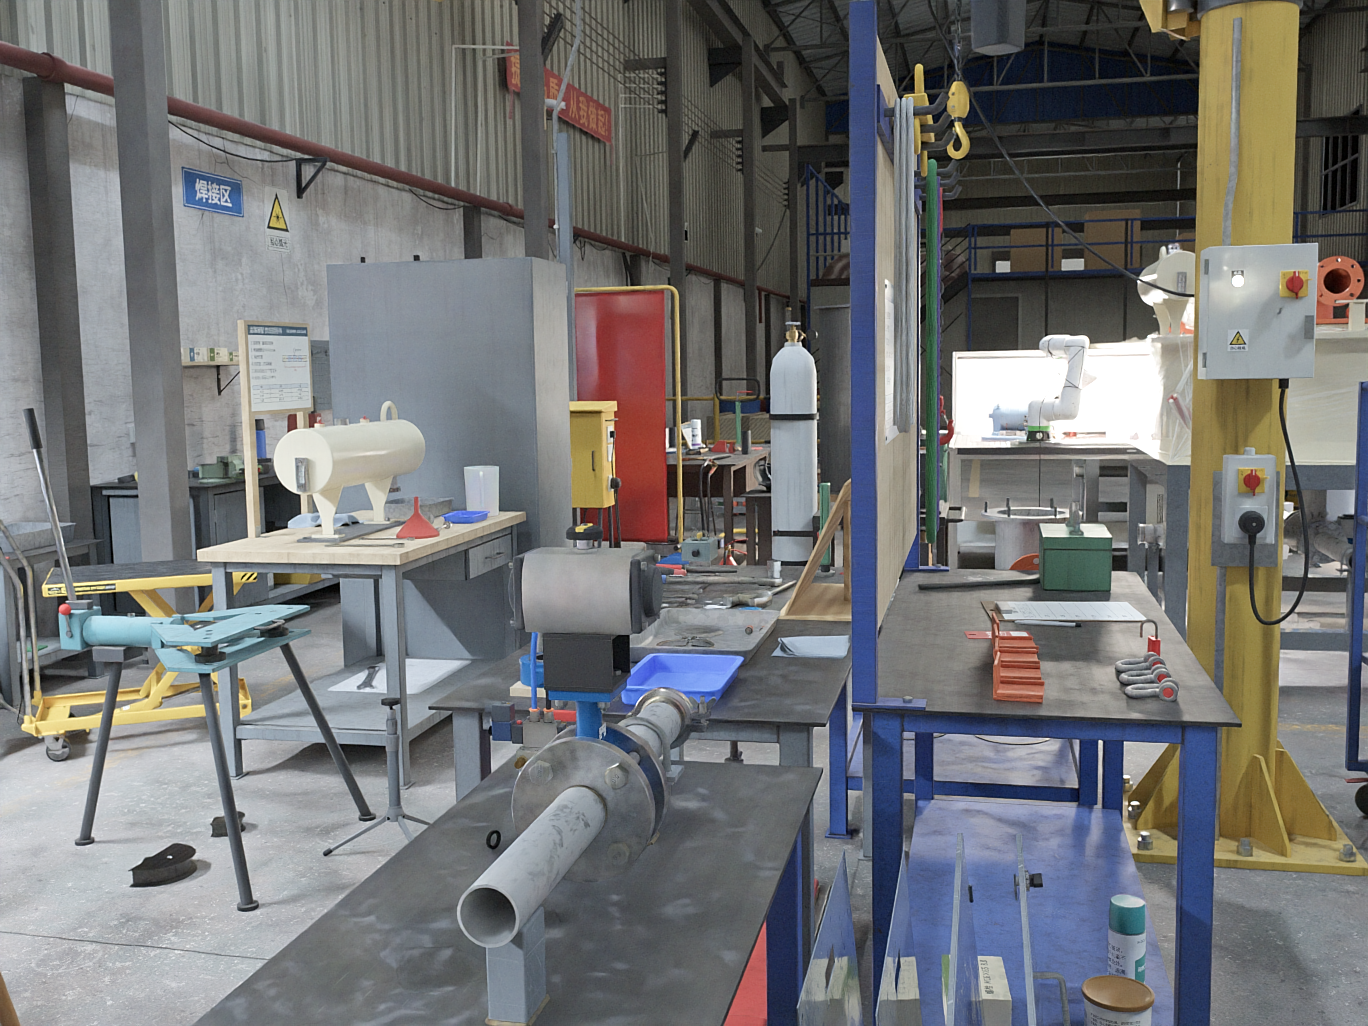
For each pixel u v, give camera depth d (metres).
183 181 7.339
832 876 3.553
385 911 1.545
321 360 8.838
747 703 2.223
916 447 3.553
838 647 2.614
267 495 7.380
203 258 7.537
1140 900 2.438
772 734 2.153
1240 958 3.030
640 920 1.508
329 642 6.714
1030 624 2.834
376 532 4.796
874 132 2.087
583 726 1.519
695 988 1.341
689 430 10.449
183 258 7.349
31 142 6.135
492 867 1.266
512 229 12.447
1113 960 2.433
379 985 1.360
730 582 3.311
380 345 5.519
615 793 1.490
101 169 6.663
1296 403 5.684
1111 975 2.355
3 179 6.000
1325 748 4.625
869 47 2.074
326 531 4.607
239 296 7.903
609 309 7.534
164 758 4.746
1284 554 8.878
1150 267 6.429
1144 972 2.432
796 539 6.350
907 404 2.220
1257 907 3.307
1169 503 5.709
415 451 5.051
